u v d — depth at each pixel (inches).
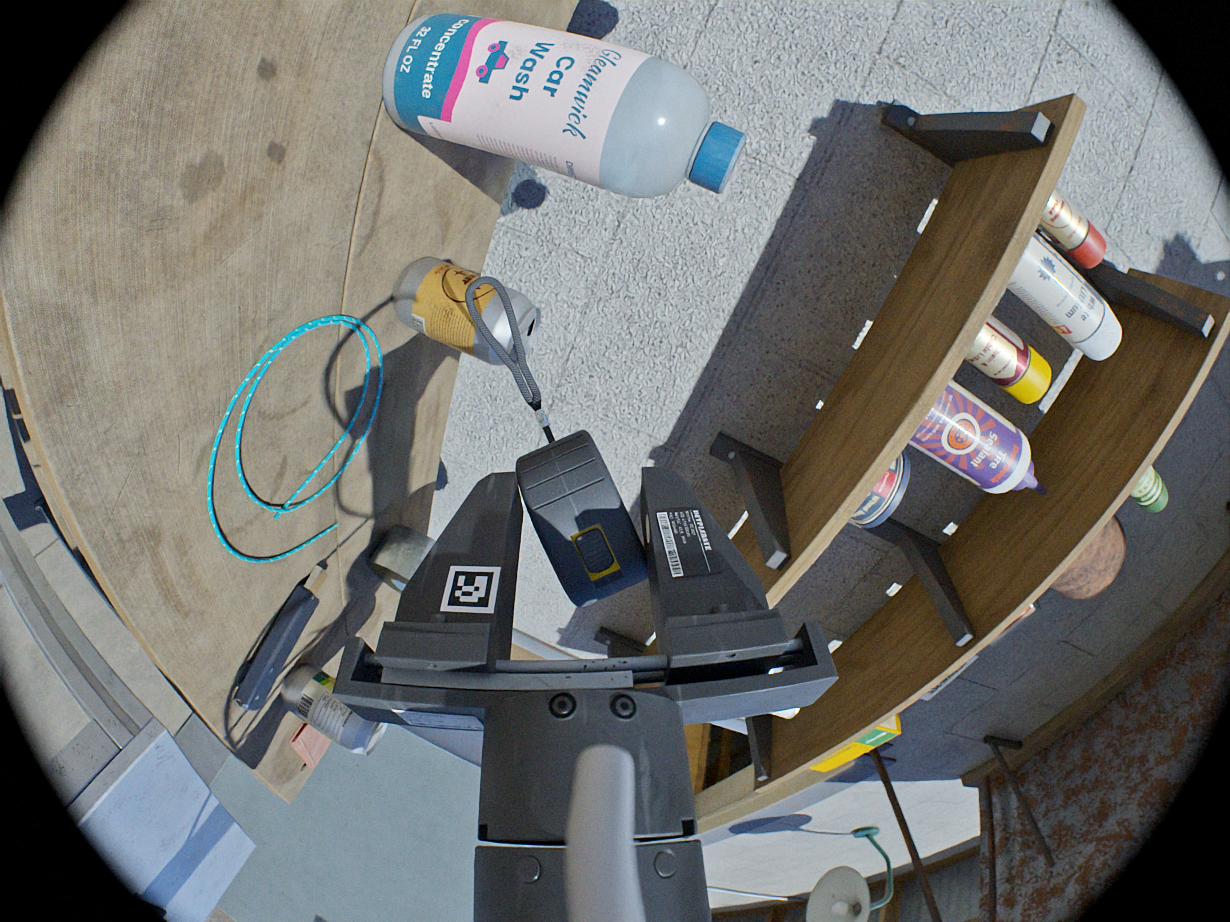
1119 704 25.22
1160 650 22.46
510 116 8.19
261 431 10.31
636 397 25.67
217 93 4.62
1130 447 12.66
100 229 3.85
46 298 3.30
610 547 6.94
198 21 3.33
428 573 5.62
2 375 10.18
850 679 26.70
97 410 5.03
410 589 5.41
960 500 23.70
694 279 21.96
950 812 44.10
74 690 5.97
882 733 26.19
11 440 14.89
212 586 9.83
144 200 4.44
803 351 22.33
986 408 15.49
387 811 47.77
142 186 4.26
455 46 7.44
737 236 20.48
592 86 7.48
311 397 12.02
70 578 22.48
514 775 3.39
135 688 32.01
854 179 17.80
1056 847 21.06
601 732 3.62
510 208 22.12
